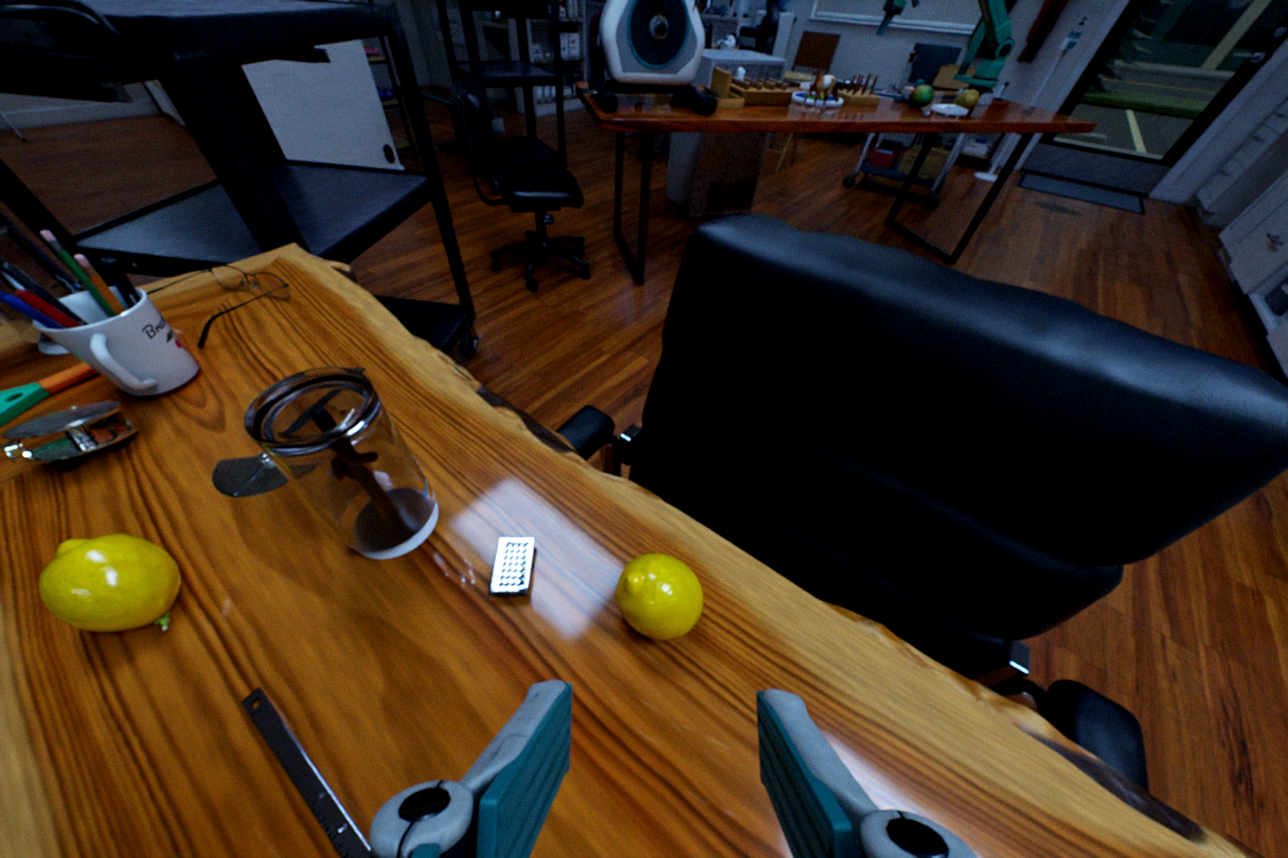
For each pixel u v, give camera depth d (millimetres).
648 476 598
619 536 393
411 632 328
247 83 1209
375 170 1322
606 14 1550
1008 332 322
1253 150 3144
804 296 383
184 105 657
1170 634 1103
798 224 2925
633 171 3558
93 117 3796
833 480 450
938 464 372
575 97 5004
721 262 413
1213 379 281
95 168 3007
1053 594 372
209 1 898
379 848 70
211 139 689
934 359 343
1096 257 2781
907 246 2755
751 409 480
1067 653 1058
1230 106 3270
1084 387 302
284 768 265
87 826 248
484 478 431
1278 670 1054
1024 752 294
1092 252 2836
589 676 313
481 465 442
